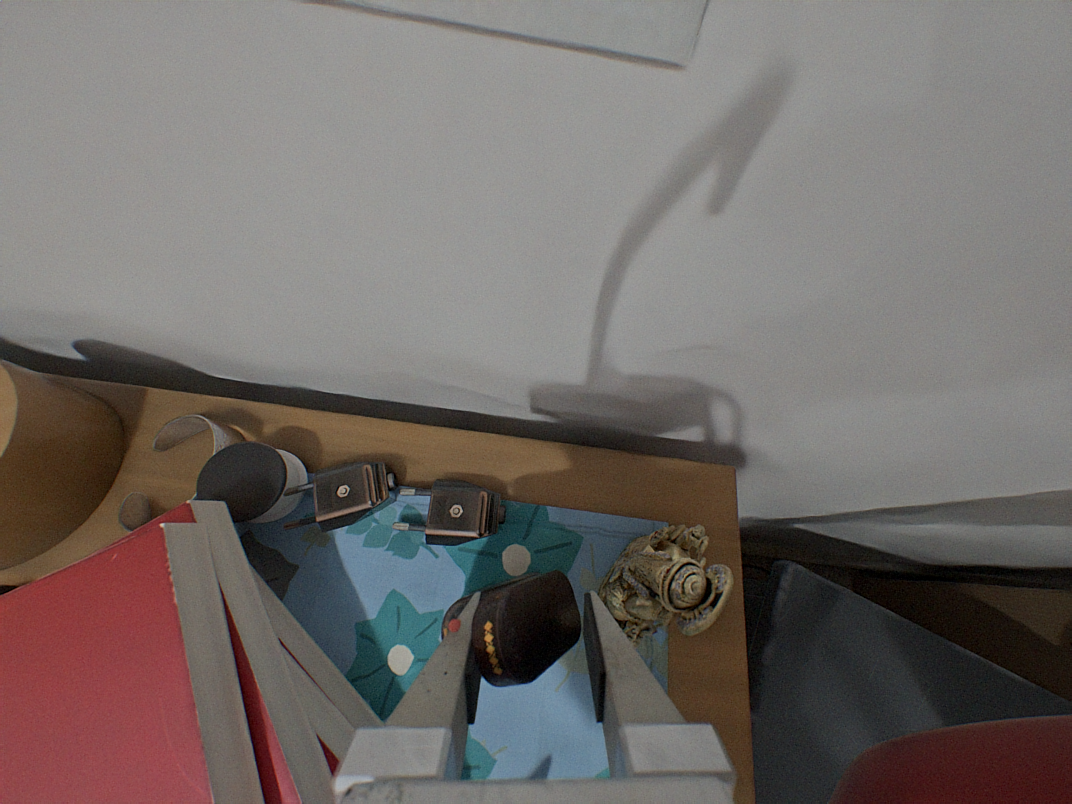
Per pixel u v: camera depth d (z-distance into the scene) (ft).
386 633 0.598
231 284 0.518
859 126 0.250
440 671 0.335
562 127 0.275
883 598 2.675
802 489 1.139
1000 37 0.204
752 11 0.207
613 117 0.264
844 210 0.306
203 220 0.411
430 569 0.633
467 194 0.337
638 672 0.334
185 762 0.367
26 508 0.565
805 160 0.274
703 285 0.404
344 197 0.358
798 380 0.559
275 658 0.474
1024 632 1.907
